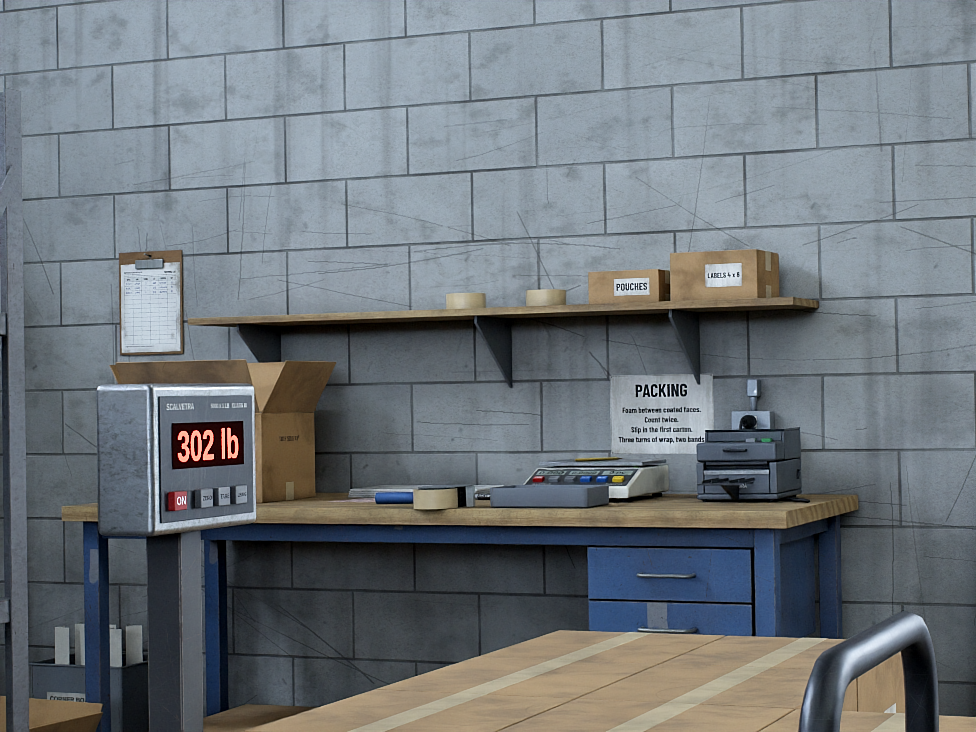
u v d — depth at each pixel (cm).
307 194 604.1
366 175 596.5
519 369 577.0
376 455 594.4
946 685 529.2
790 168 546.7
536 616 574.3
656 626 483.6
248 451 257.0
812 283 544.0
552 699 297.3
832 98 542.3
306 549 603.2
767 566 472.4
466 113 584.1
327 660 600.1
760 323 549.5
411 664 589.4
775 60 548.5
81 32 635.9
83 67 635.5
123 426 238.1
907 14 534.7
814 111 544.2
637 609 485.5
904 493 533.9
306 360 603.8
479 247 582.1
